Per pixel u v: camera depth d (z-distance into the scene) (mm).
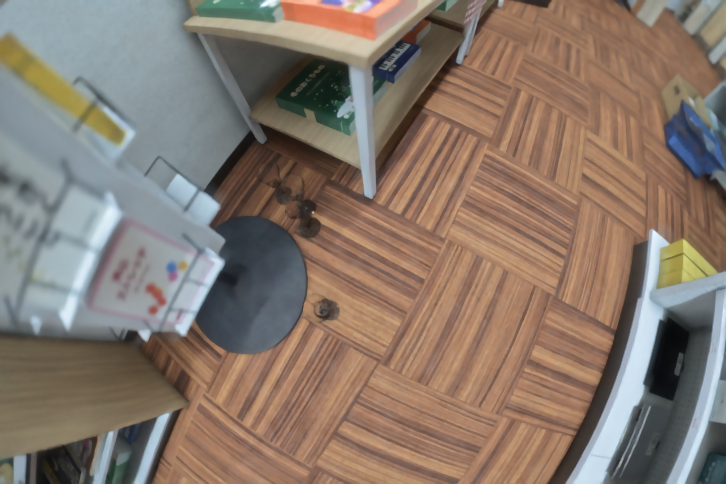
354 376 749
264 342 756
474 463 643
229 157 929
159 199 300
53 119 113
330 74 842
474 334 800
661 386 557
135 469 449
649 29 1965
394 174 979
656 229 943
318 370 750
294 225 905
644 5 1851
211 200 477
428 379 751
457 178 981
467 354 778
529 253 893
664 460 411
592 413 658
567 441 650
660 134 1182
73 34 213
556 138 1077
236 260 823
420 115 1077
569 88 1217
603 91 1250
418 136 1039
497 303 834
